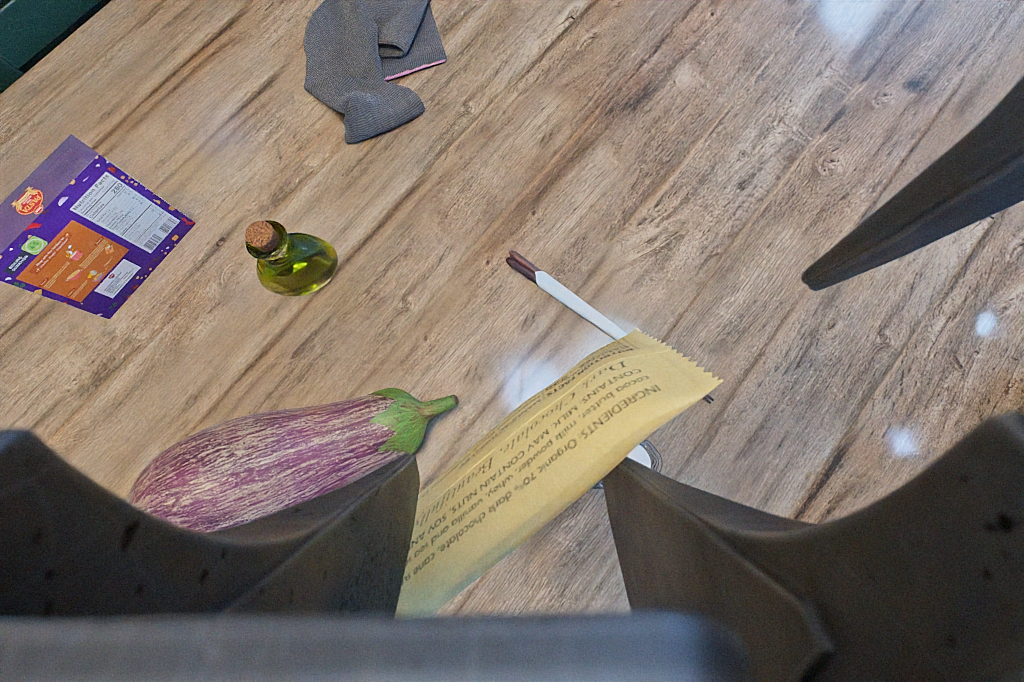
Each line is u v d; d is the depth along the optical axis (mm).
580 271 526
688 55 589
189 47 639
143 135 607
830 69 572
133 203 496
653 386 122
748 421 475
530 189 555
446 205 556
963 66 562
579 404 129
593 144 565
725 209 534
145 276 552
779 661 56
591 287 520
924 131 544
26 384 531
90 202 462
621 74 588
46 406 523
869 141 545
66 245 465
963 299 493
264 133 597
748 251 520
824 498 453
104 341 538
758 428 473
